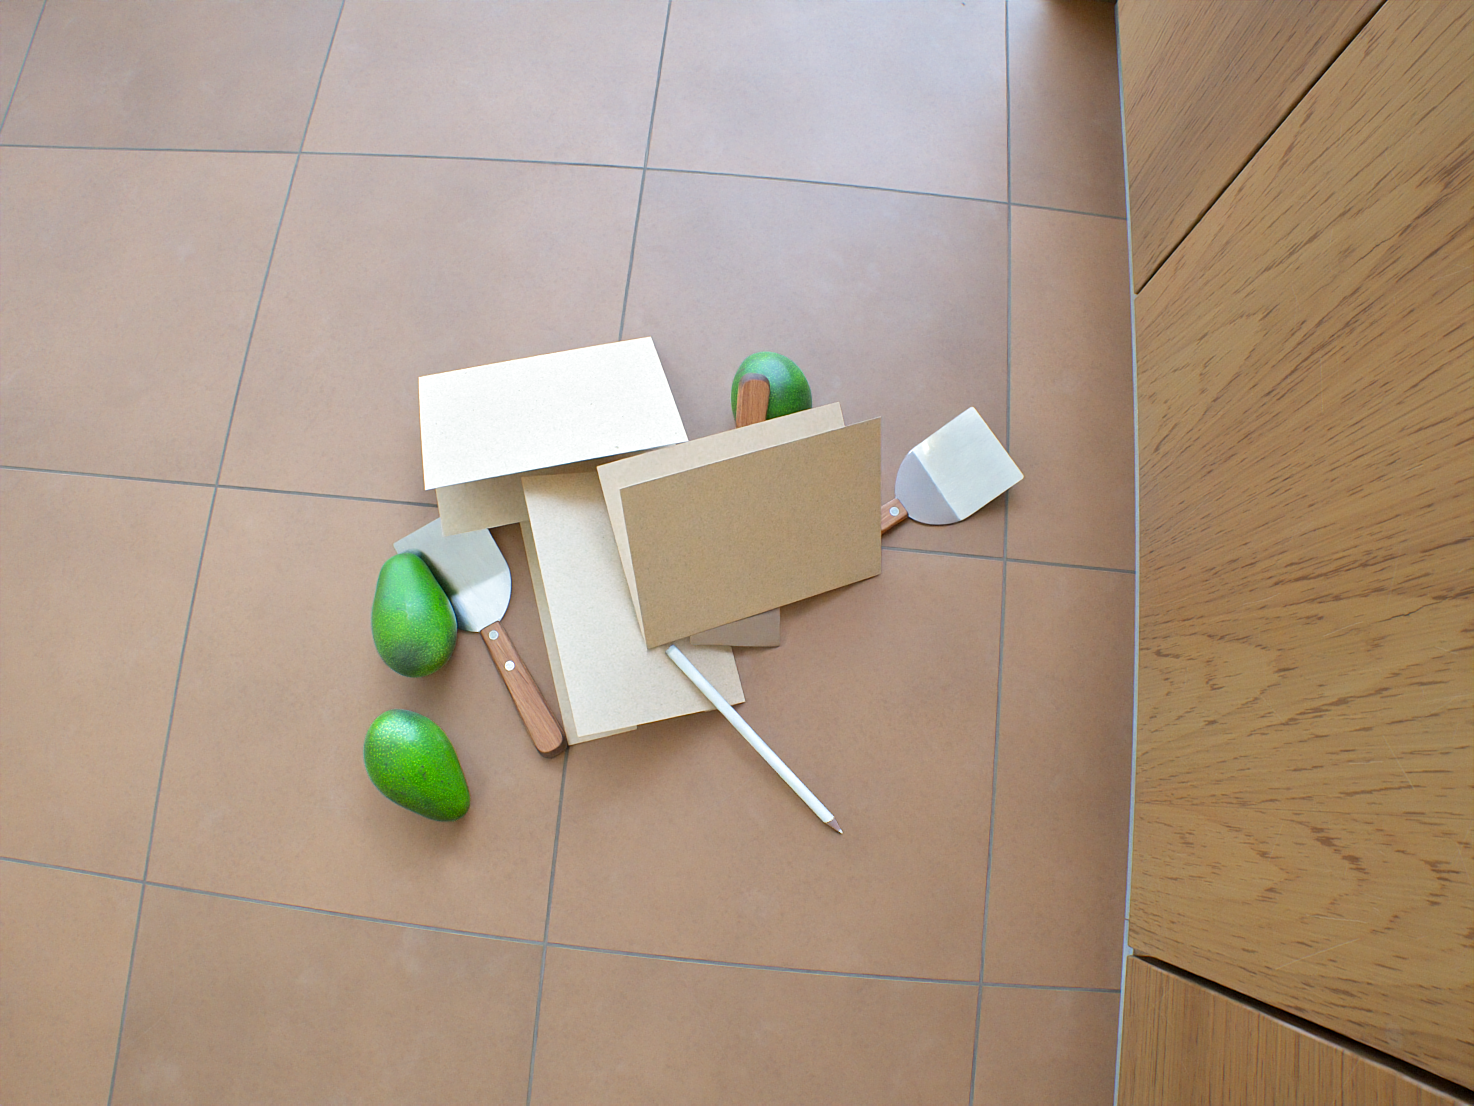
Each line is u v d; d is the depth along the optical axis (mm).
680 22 815
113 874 658
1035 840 664
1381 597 324
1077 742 679
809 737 681
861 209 772
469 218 772
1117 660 692
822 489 646
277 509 718
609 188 777
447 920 653
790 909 655
